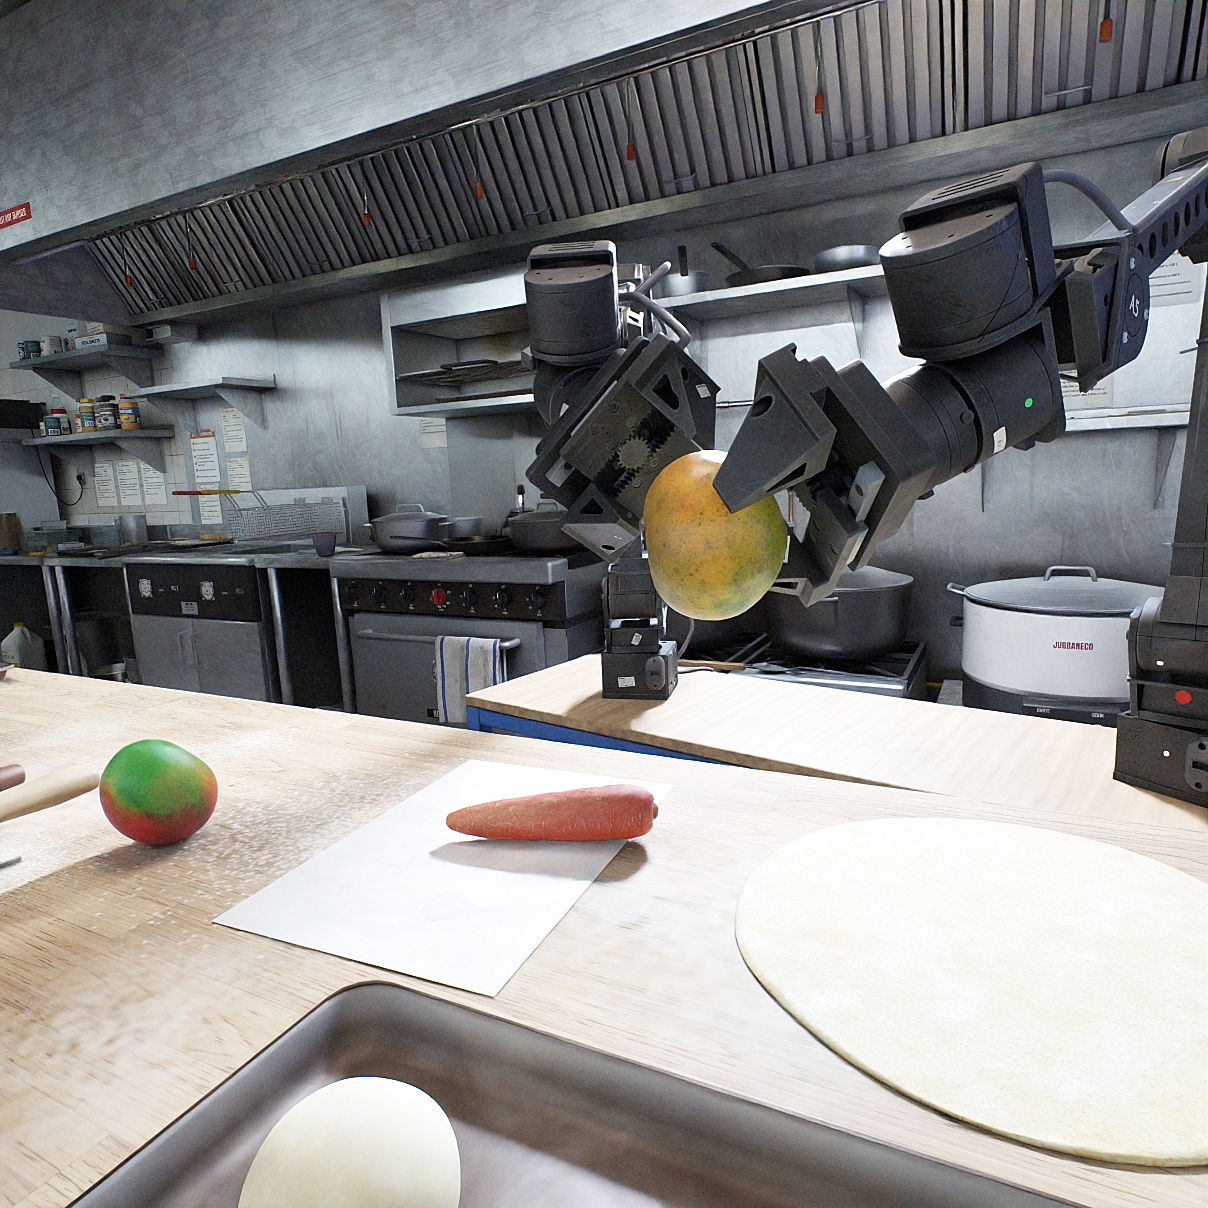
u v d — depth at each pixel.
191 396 4.040
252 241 3.394
